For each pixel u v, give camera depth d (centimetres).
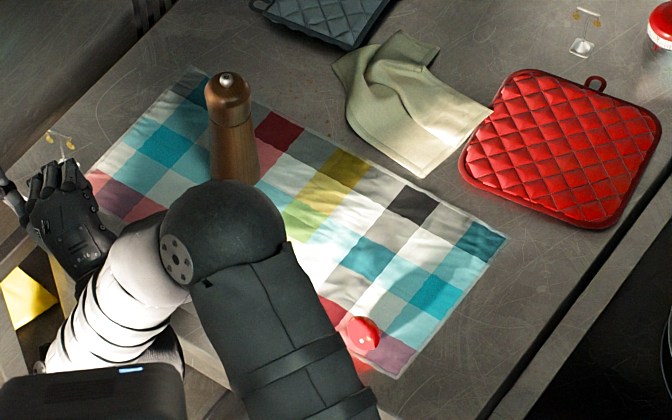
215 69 204.3
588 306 185.8
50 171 177.5
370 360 182.0
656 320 184.7
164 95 202.0
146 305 146.7
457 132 197.7
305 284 136.0
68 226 172.7
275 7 206.3
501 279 187.7
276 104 201.4
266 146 197.8
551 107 199.5
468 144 196.8
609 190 192.9
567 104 199.8
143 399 85.2
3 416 84.2
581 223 190.7
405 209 192.6
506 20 208.4
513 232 191.2
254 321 133.1
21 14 186.4
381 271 188.2
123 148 197.8
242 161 189.4
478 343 183.2
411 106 199.1
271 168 196.0
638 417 178.2
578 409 178.8
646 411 178.6
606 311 185.4
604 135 197.2
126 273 143.9
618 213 191.4
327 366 133.8
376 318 184.9
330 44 206.4
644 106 201.0
